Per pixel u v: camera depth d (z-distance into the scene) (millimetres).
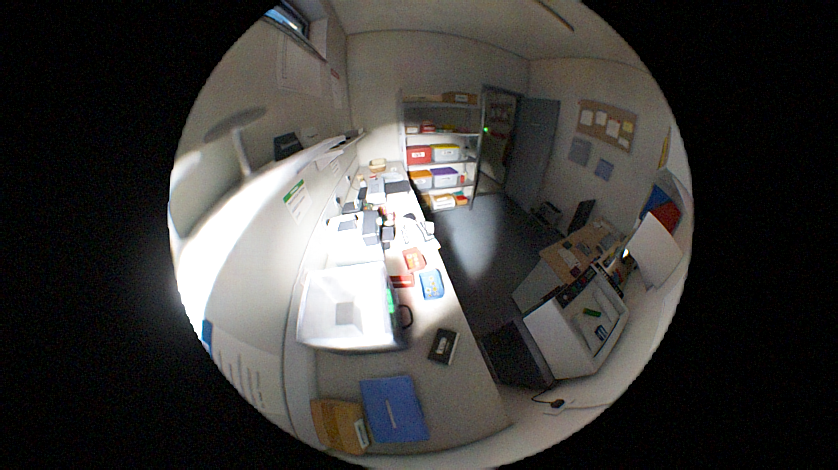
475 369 345
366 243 642
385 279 404
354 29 788
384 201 1186
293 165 227
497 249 1916
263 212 319
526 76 1692
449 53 1362
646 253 212
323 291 382
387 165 2011
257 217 288
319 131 775
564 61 935
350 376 301
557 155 1822
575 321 314
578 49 536
